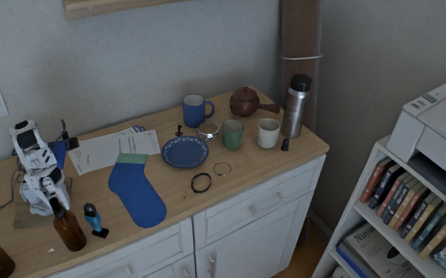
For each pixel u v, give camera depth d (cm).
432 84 91.8
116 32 88.2
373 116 117.6
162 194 80.0
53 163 57.5
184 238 81.7
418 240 80.8
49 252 65.3
